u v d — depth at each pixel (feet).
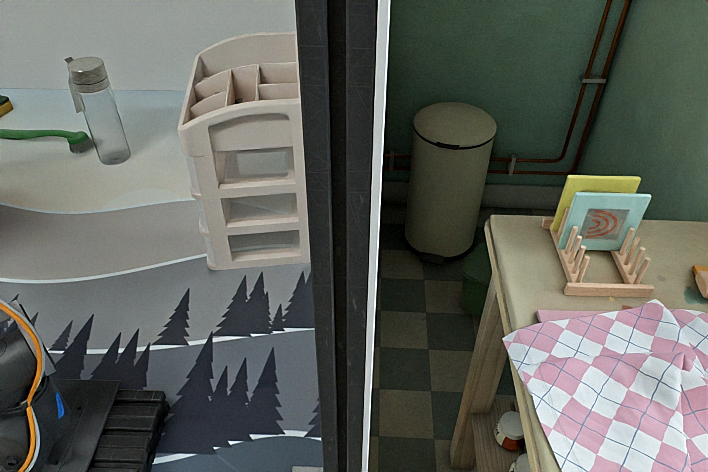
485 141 6.268
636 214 3.052
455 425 5.626
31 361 1.935
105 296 2.971
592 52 6.600
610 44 6.616
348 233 1.206
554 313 2.901
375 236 1.209
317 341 1.453
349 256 1.250
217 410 2.468
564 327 2.823
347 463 1.885
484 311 4.037
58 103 4.538
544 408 2.510
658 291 3.061
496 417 4.609
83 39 4.430
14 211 3.503
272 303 2.935
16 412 1.988
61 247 3.256
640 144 5.957
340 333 1.475
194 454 2.316
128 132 4.205
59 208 3.526
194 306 2.919
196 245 3.270
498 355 4.121
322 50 0.939
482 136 6.253
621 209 3.034
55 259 3.181
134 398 2.362
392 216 8.082
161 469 2.269
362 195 1.137
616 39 6.471
